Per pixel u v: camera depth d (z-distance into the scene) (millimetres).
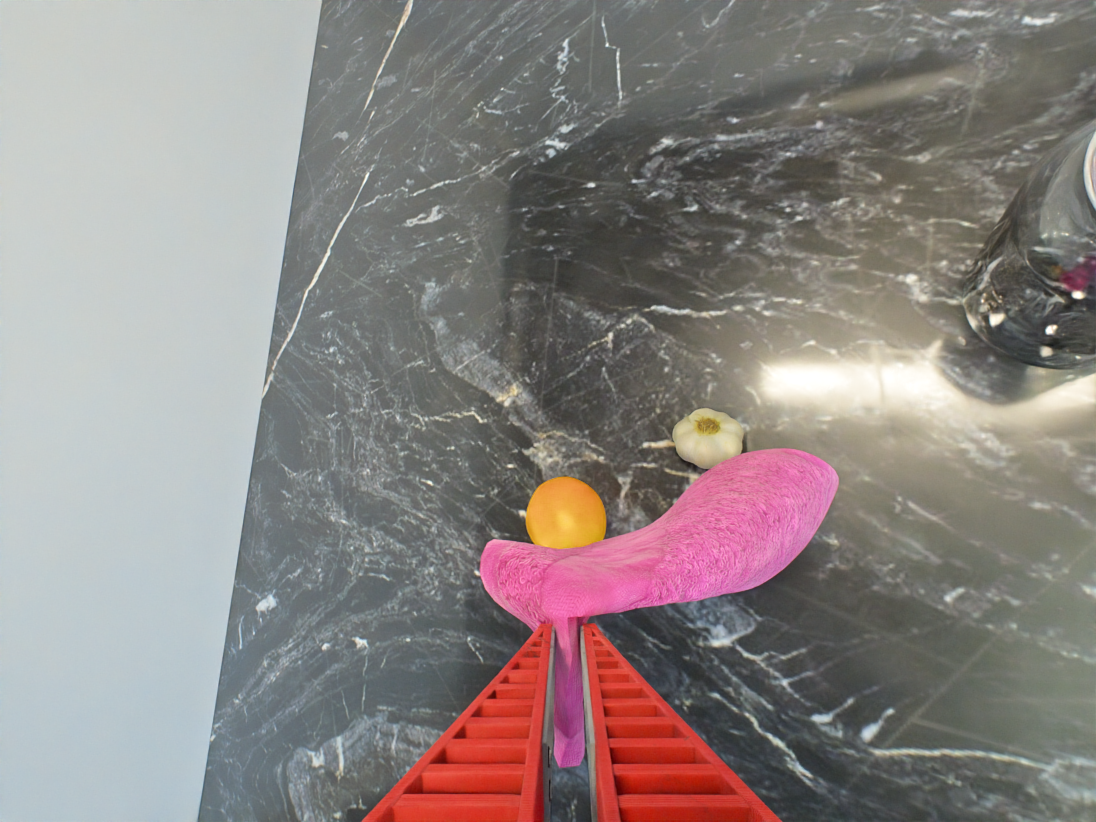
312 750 562
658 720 107
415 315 578
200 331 626
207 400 635
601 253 475
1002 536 314
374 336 606
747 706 367
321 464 619
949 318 341
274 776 584
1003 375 324
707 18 456
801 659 355
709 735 376
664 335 435
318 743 559
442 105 605
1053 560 301
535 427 483
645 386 437
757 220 411
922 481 336
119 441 558
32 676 501
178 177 601
